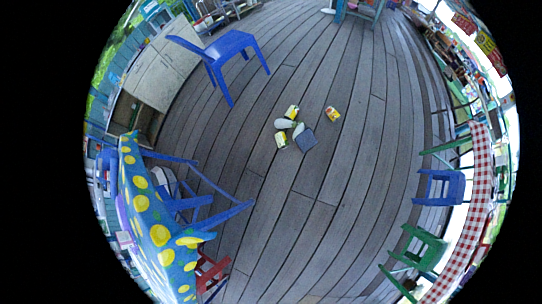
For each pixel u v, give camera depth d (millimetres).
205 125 925
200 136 900
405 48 1249
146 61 363
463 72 887
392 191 761
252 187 800
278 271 633
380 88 987
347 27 1302
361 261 615
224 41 627
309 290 546
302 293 528
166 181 610
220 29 1473
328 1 1761
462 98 1396
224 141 884
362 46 1162
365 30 1308
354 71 1035
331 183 800
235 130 904
